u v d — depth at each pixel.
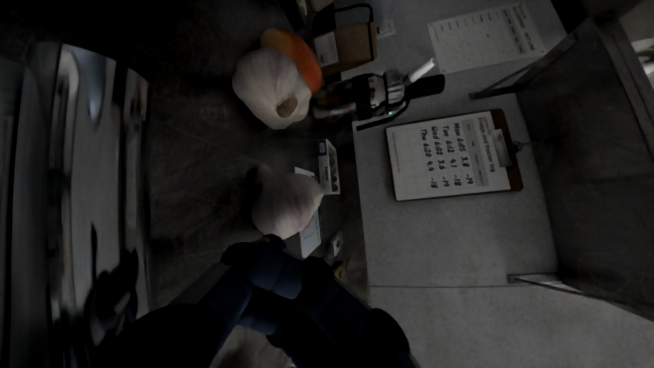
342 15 0.549
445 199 0.396
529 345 0.311
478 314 0.346
